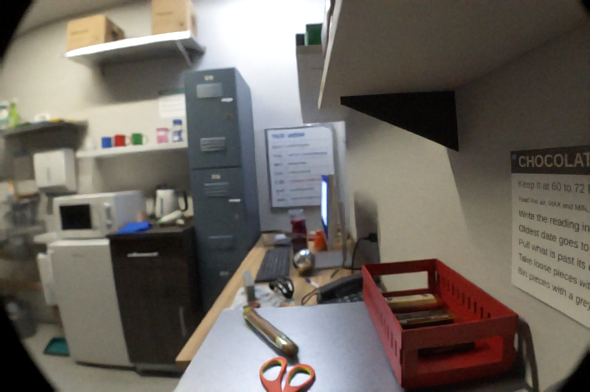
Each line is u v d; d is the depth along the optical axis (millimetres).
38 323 2068
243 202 1613
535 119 289
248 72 2032
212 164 1605
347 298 834
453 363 342
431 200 588
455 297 470
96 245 1543
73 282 1552
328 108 539
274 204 2056
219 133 1598
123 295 1503
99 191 2066
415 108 455
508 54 291
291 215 1897
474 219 430
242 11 2014
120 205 1669
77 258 1546
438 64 324
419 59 306
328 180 1070
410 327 425
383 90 433
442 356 359
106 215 1620
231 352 425
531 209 298
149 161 2057
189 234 1568
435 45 268
